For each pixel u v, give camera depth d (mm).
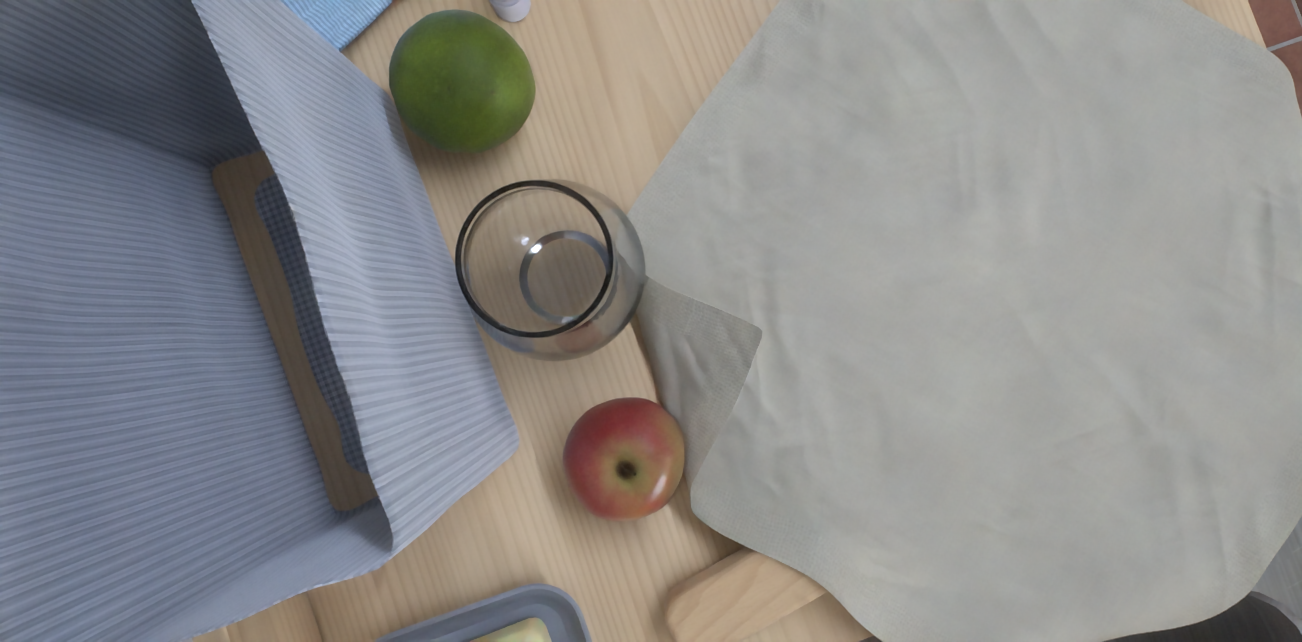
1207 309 390
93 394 263
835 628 384
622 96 396
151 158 353
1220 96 393
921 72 395
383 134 348
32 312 245
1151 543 382
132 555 252
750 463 377
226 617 207
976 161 392
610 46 397
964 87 394
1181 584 380
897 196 392
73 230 281
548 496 387
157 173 352
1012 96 394
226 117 354
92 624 229
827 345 389
